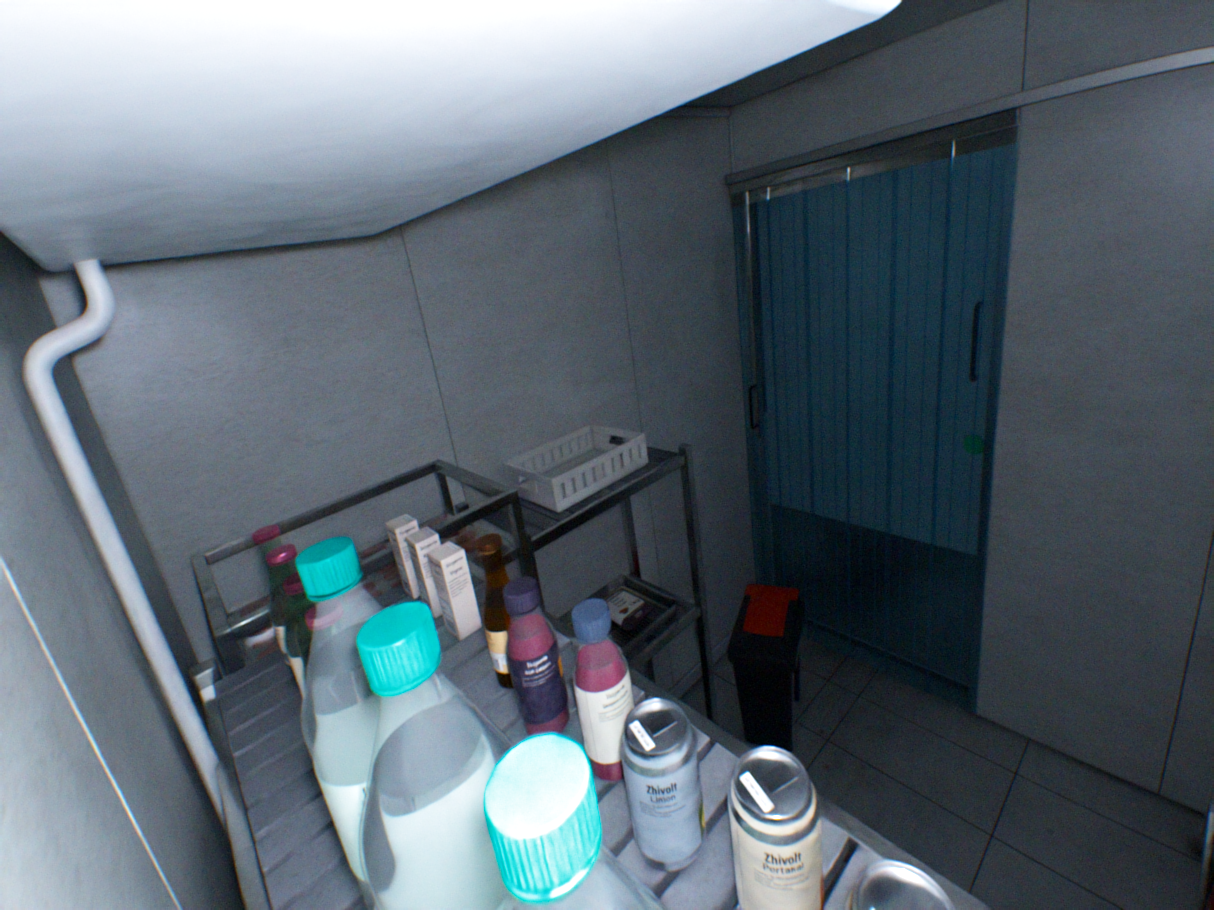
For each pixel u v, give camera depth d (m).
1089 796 1.961
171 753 0.610
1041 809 1.950
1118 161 1.548
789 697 2.196
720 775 0.542
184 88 0.190
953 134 1.774
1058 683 2.062
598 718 0.526
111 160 0.251
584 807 0.162
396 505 1.607
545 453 1.851
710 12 0.208
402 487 1.612
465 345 1.688
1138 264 1.579
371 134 0.285
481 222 1.673
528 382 1.861
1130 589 1.815
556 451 1.882
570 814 0.156
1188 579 1.697
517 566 1.930
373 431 1.536
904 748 2.248
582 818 0.161
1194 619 1.713
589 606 0.530
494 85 0.244
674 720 0.459
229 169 0.305
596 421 2.094
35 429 0.558
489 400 1.769
